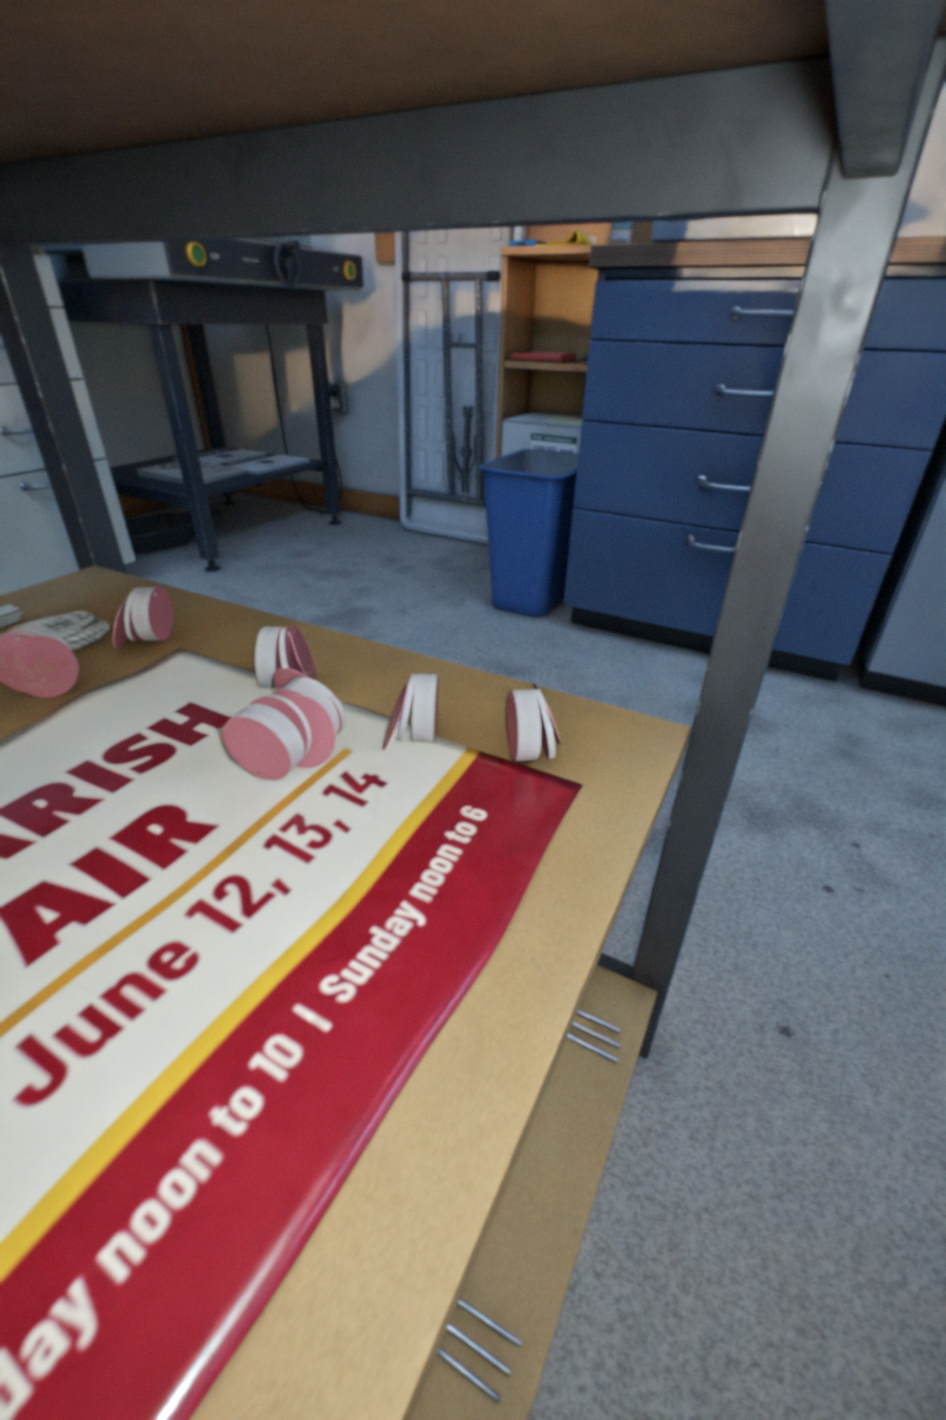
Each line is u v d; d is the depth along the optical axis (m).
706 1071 0.712
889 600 1.353
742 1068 0.716
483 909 0.335
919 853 1.013
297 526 2.503
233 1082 0.258
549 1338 0.432
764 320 1.188
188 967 0.303
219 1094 0.254
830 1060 0.725
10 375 1.495
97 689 0.511
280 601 1.850
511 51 0.306
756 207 0.338
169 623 0.614
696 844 0.545
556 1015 0.287
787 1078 0.707
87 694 0.503
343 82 0.352
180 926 0.323
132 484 2.054
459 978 0.301
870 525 1.261
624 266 1.250
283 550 2.247
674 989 0.799
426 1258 0.212
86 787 0.414
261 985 0.295
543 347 2.013
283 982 0.297
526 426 1.913
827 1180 0.624
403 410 2.268
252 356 2.587
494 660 1.556
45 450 0.719
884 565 1.282
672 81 0.331
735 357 1.236
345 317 2.314
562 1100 0.564
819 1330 0.531
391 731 0.433
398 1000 0.291
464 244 1.957
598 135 0.356
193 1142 0.238
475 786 0.423
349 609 1.809
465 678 0.553
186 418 1.817
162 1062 0.263
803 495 0.384
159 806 0.399
